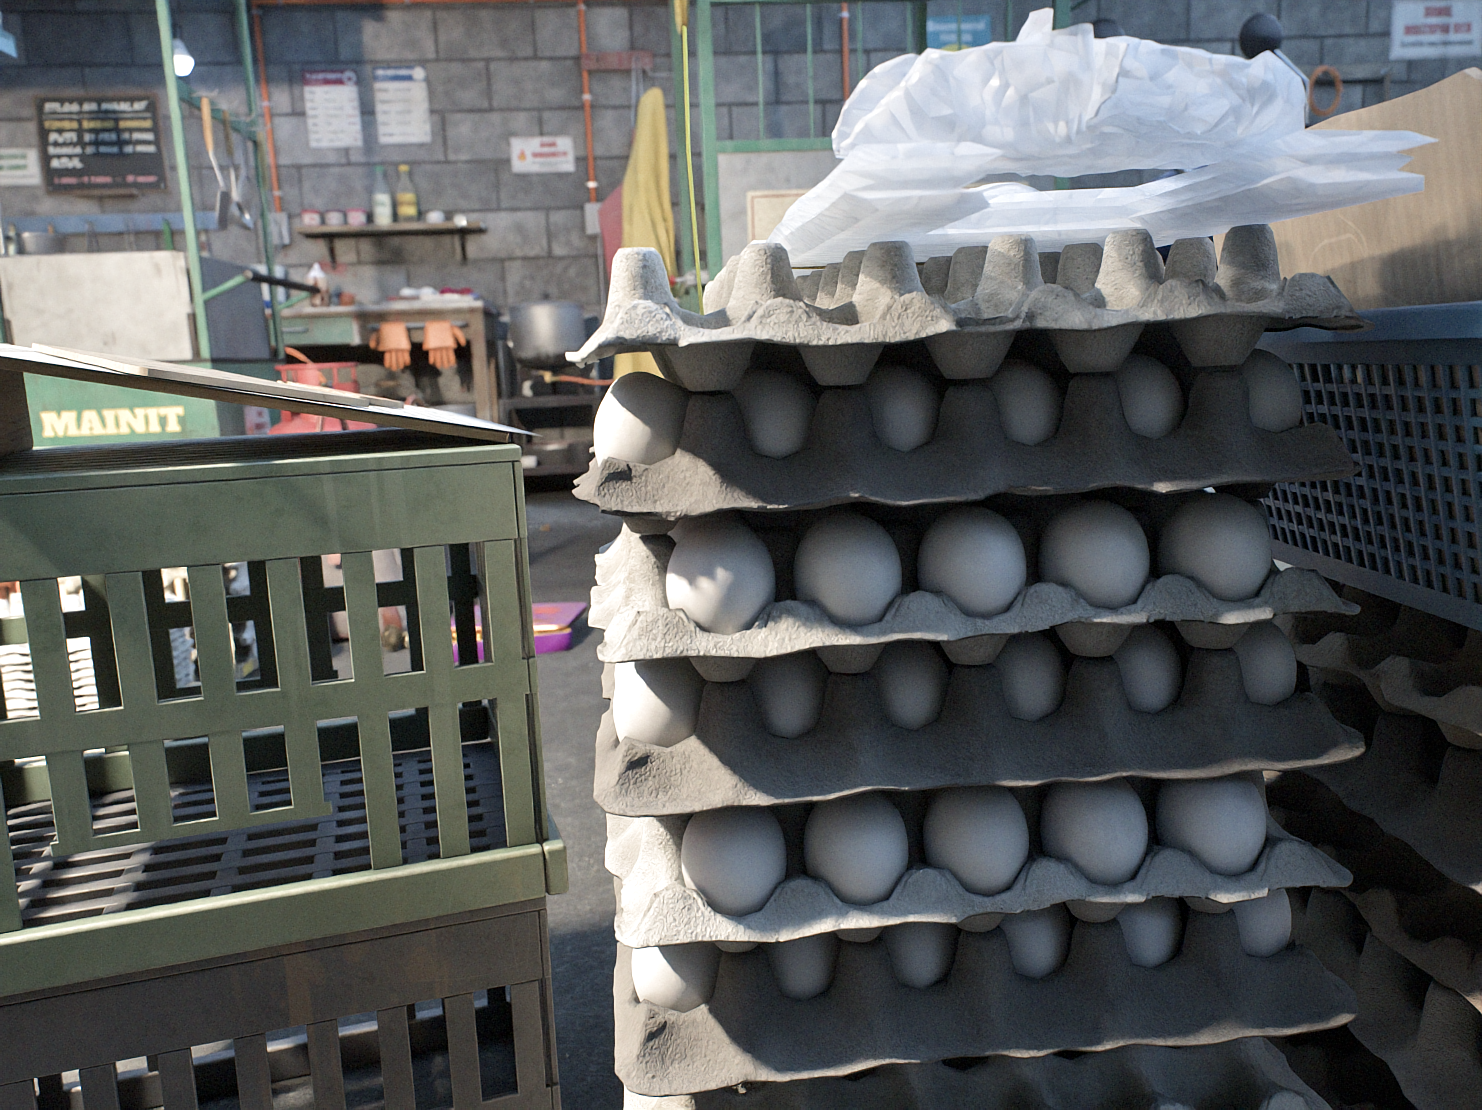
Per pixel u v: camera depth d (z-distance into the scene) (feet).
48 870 2.427
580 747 5.629
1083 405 1.431
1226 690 1.491
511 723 2.143
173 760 2.887
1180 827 1.516
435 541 2.053
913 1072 1.622
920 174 1.169
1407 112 1.401
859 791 1.409
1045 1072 1.649
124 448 2.503
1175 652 1.562
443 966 2.160
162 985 2.021
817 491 1.389
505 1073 3.072
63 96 15.640
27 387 9.275
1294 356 1.791
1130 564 1.429
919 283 1.480
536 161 16.309
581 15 15.998
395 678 2.067
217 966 2.044
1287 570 1.461
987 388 1.426
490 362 16.503
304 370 9.988
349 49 15.885
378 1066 3.130
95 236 16.000
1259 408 1.493
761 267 1.438
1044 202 1.571
